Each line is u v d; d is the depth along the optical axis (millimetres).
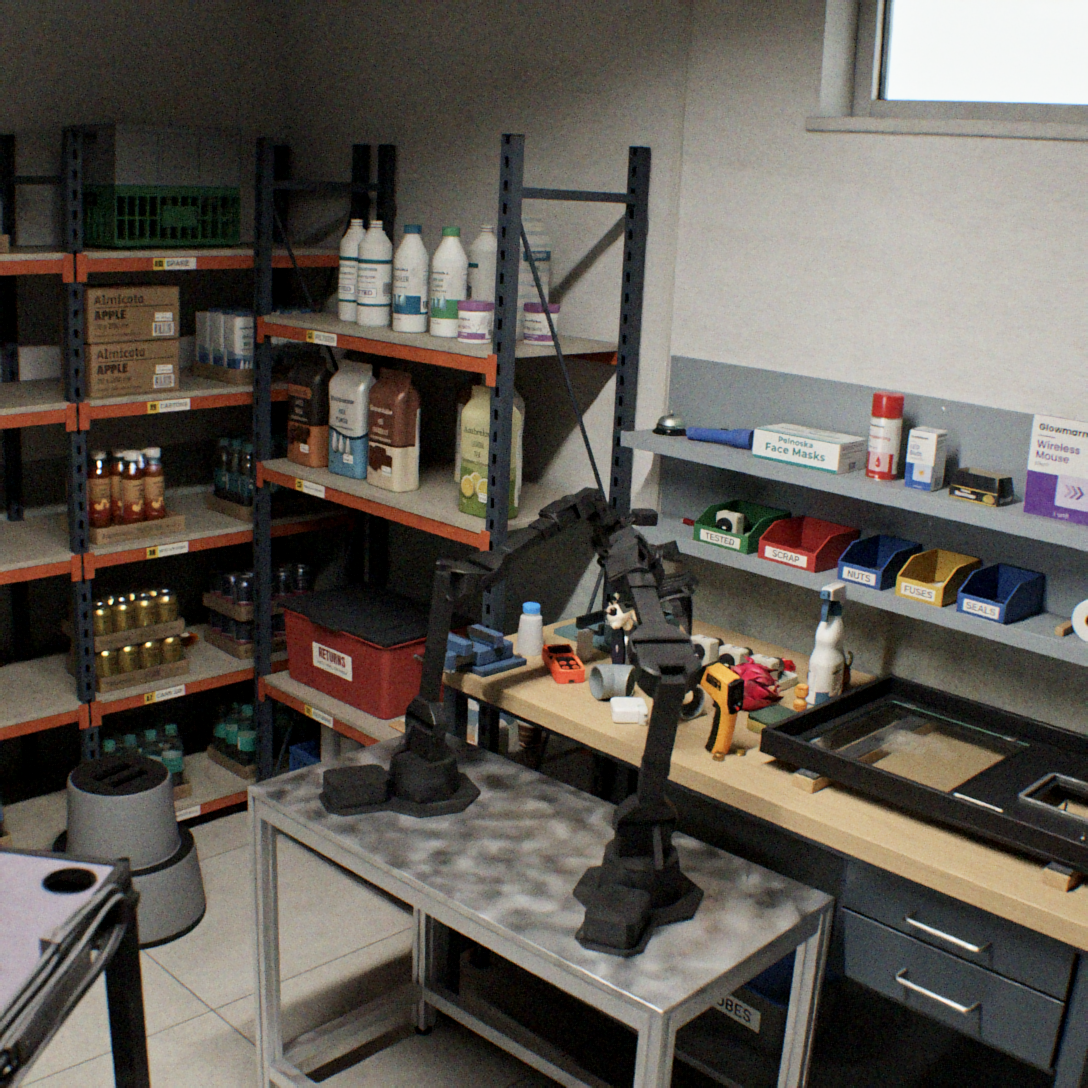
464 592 2437
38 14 3500
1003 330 2578
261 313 3576
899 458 2776
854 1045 2701
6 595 3818
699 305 3110
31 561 3365
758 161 2930
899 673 2866
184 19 3819
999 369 2598
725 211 3015
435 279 3185
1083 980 1912
